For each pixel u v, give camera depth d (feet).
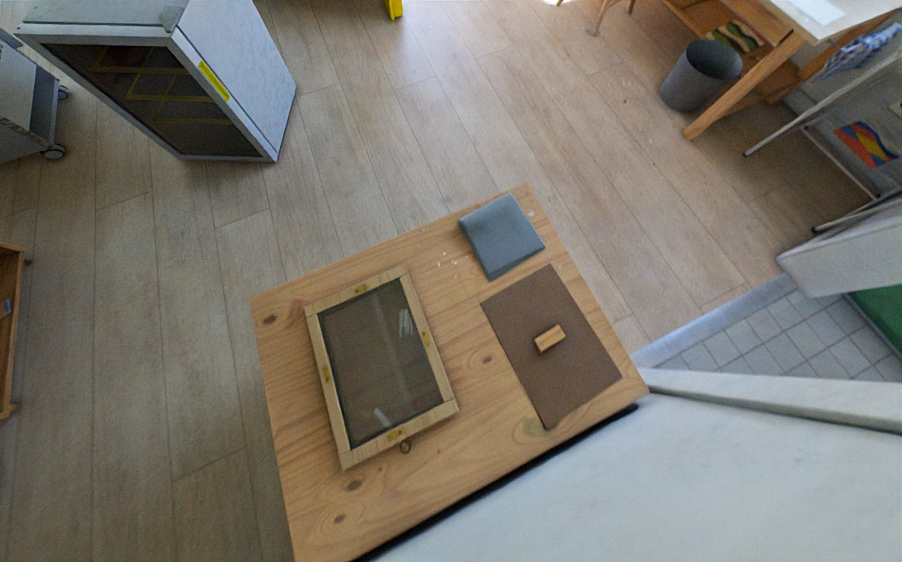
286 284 2.806
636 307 5.021
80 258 5.450
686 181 5.864
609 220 5.589
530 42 7.284
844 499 1.078
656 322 4.931
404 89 6.798
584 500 1.704
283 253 5.437
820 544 0.981
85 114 6.652
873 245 4.122
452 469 2.281
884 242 4.020
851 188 5.765
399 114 6.543
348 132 6.387
